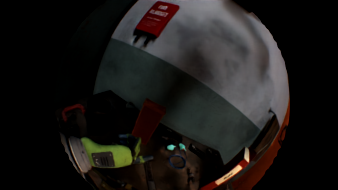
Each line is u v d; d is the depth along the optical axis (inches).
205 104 21.72
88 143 3.44
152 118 12.54
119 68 21.64
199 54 18.93
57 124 3.34
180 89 21.47
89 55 16.05
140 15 17.13
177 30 17.87
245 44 16.20
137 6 16.03
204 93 21.08
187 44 18.61
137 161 6.69
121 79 22.37
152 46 19.49
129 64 21.13
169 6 14.66
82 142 3.07
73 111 8.91
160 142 16.83
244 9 10.67
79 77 16.00
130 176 7.80
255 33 13.94
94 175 4.54
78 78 15.72
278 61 13.54
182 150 17.71
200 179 11.78
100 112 11.14
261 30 12.23
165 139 18.23
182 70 20.32
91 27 10.13
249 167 27.61
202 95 21.26
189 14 16.18
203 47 18.36
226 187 10.27
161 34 18.49
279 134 18.64
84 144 3.16
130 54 20.43
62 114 5.73
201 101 21.64
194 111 22.46
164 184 8.89
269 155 19.10
